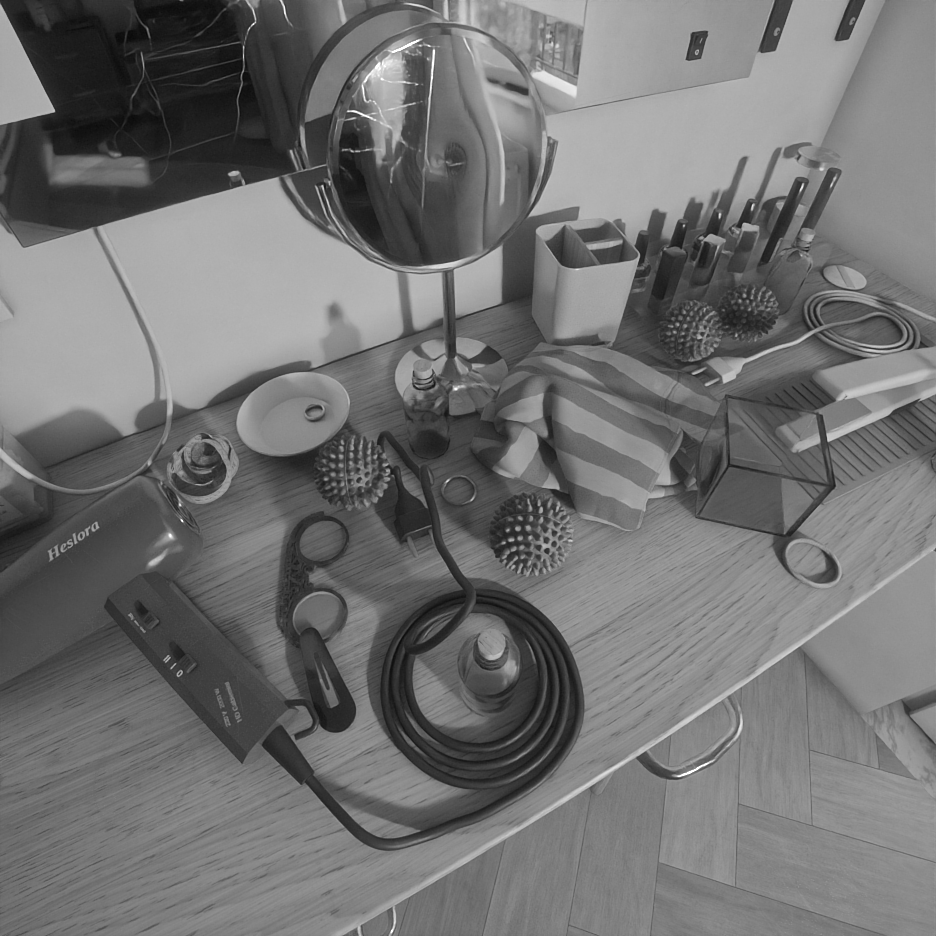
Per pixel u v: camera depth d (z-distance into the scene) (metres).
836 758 0.974
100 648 0.394
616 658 0.381
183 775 0.339
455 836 0.316
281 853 0.312
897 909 0.826
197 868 0.307
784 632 0.387
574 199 0.586
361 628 0.401
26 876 0.304
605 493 0.438
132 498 0.374
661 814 0.933
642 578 0.420
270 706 0.329
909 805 0.918
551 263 0.521
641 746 0.344
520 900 0.862
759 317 0.545
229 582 0.427
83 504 0.479
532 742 0.343
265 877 0.304
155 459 0.510
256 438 0.511
